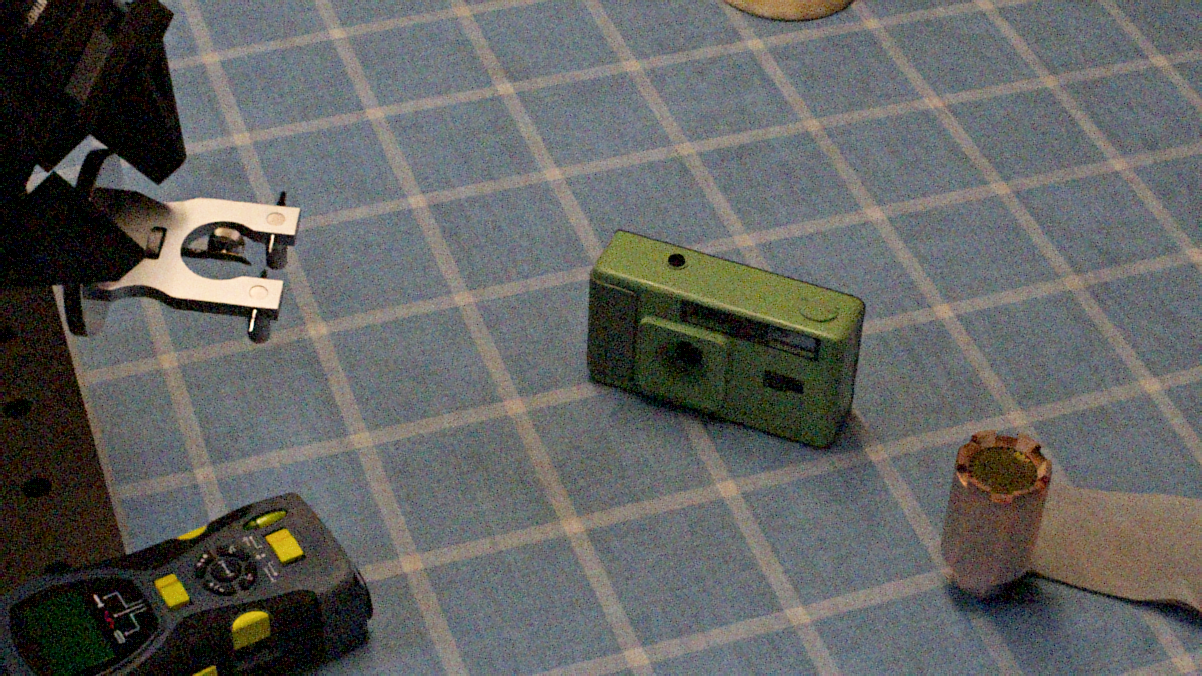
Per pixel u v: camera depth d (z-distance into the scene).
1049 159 1.176
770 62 1.231
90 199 0.830
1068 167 1.172
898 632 0.936
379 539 0.966
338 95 1.198
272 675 0.902
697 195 1.144
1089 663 0.926
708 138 1.179
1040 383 1.050
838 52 1.240
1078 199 1.152
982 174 1.164
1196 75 1.238
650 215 1.131
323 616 0.896
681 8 1.267
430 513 0.978
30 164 0.826
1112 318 1.085
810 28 1.257
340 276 1.091
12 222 0.800
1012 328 1.077
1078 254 1.120
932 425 1.027
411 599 0.942
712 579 0.955
